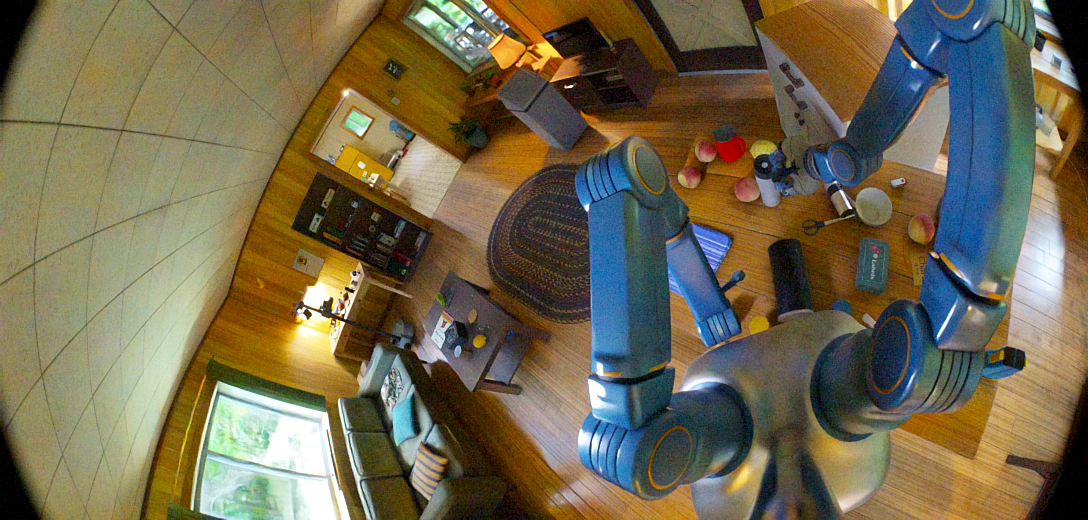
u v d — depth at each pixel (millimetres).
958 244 98
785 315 624
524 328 2020
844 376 238
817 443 277
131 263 512
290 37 1169
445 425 2122
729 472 343
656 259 347
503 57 2600
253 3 596
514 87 2464
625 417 297
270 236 3131
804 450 165
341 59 3047
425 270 4023
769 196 776
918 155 637
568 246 2417
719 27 1629
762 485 124
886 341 178
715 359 459
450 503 1416
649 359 308
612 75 2379
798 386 329
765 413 348
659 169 369
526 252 2730
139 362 631
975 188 74
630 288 323
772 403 353
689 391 398
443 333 2332
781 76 1073
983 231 69
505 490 1688
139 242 548
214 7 403
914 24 91
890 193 534
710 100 1995
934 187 416
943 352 109
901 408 134
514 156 3597
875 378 183
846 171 292
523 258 2726
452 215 4101
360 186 3730
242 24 626
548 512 1596
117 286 427
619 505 1364
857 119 238
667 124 2206
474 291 2269
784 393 347
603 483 1485
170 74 389
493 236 3187
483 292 2714
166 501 542
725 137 973
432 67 3825
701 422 328
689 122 2066
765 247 795
